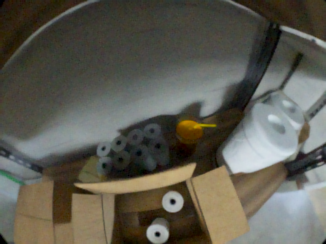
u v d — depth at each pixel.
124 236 0.154
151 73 0.209
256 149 0.113
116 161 0.208
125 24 0.118
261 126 0.108
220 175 0.174
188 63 0.217
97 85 0.182
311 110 0.307
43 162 0.278
